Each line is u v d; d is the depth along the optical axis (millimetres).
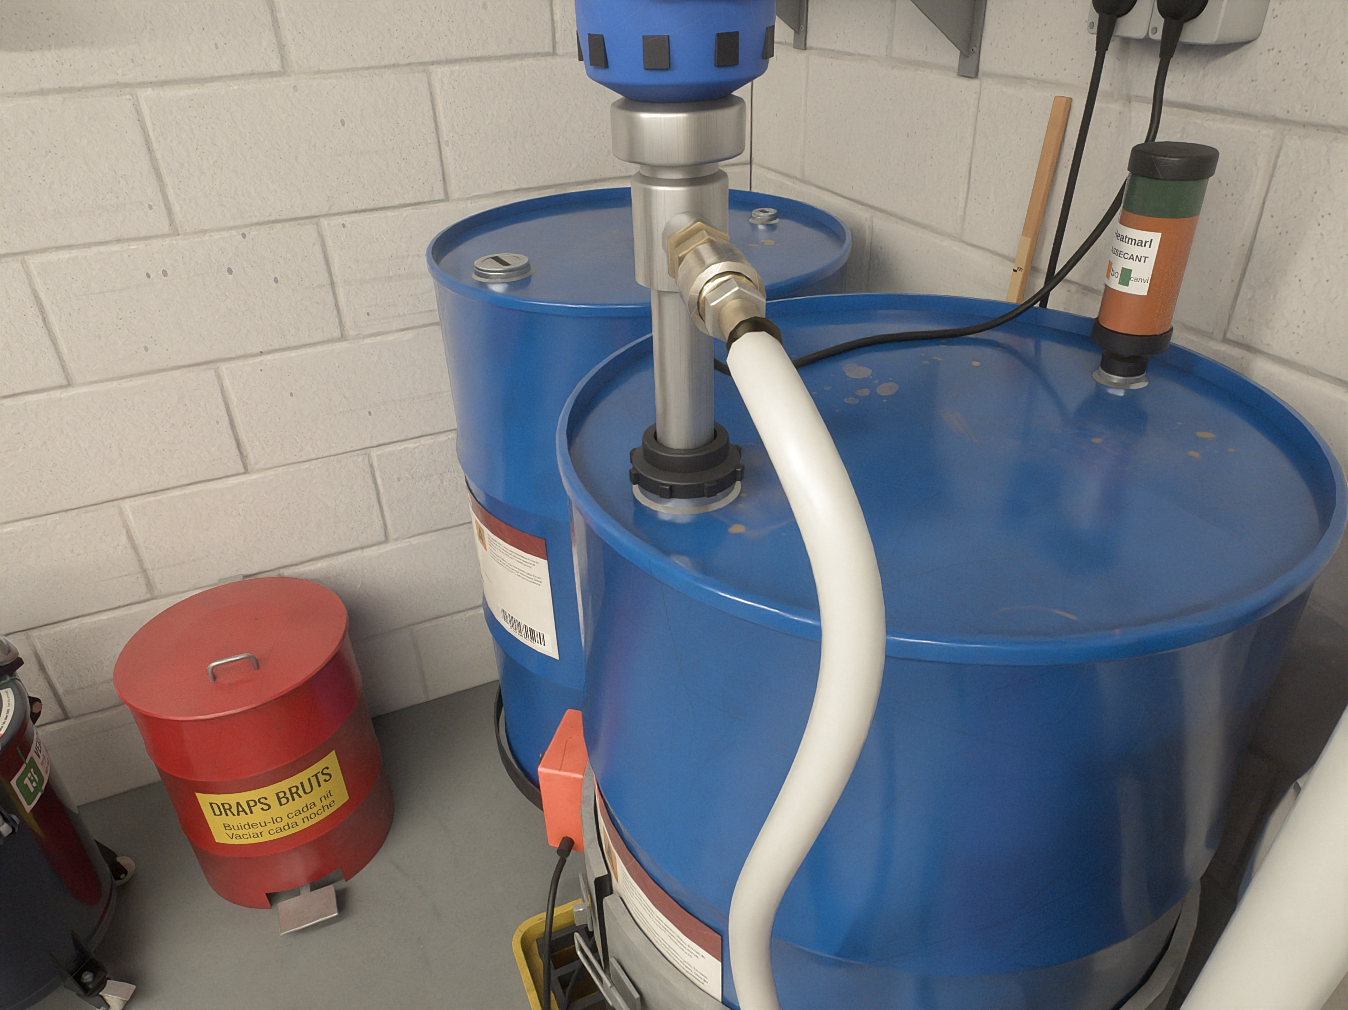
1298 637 919
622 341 1074
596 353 1085
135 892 1591
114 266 1361
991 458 708
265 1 1285
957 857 598
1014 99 1089
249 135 1353
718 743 622
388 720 1926
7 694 1290
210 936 1516
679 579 568
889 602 561
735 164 1681
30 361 1375
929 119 1230
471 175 1503
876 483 681
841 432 752
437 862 1625
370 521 1718
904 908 630
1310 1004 237
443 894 1570
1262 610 530
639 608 624
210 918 1544
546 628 1346
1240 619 522
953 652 506
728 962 741
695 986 786
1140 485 668
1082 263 1055
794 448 363
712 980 768
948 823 582
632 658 658
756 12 493
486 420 1219
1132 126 955
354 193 1446
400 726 1910
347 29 1340
